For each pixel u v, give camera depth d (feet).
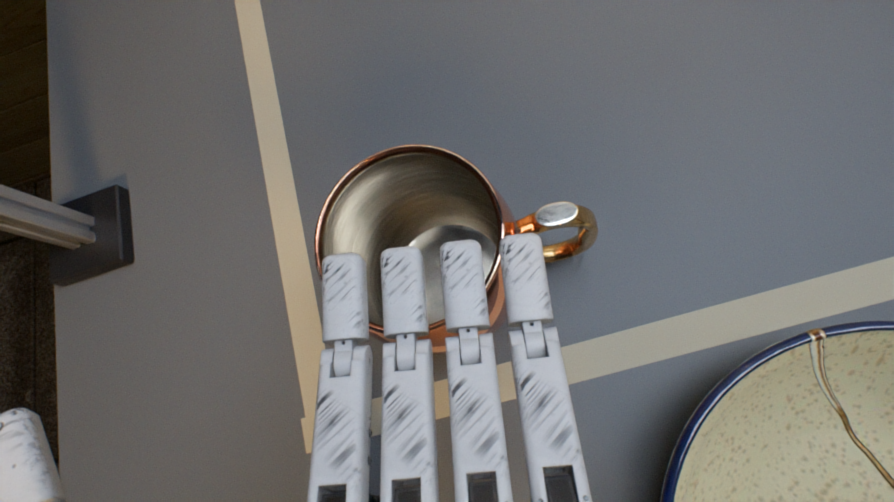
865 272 0.842
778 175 0.908
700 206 0.923
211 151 1.177
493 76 1.074
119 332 1.109
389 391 0.471
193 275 1.106
